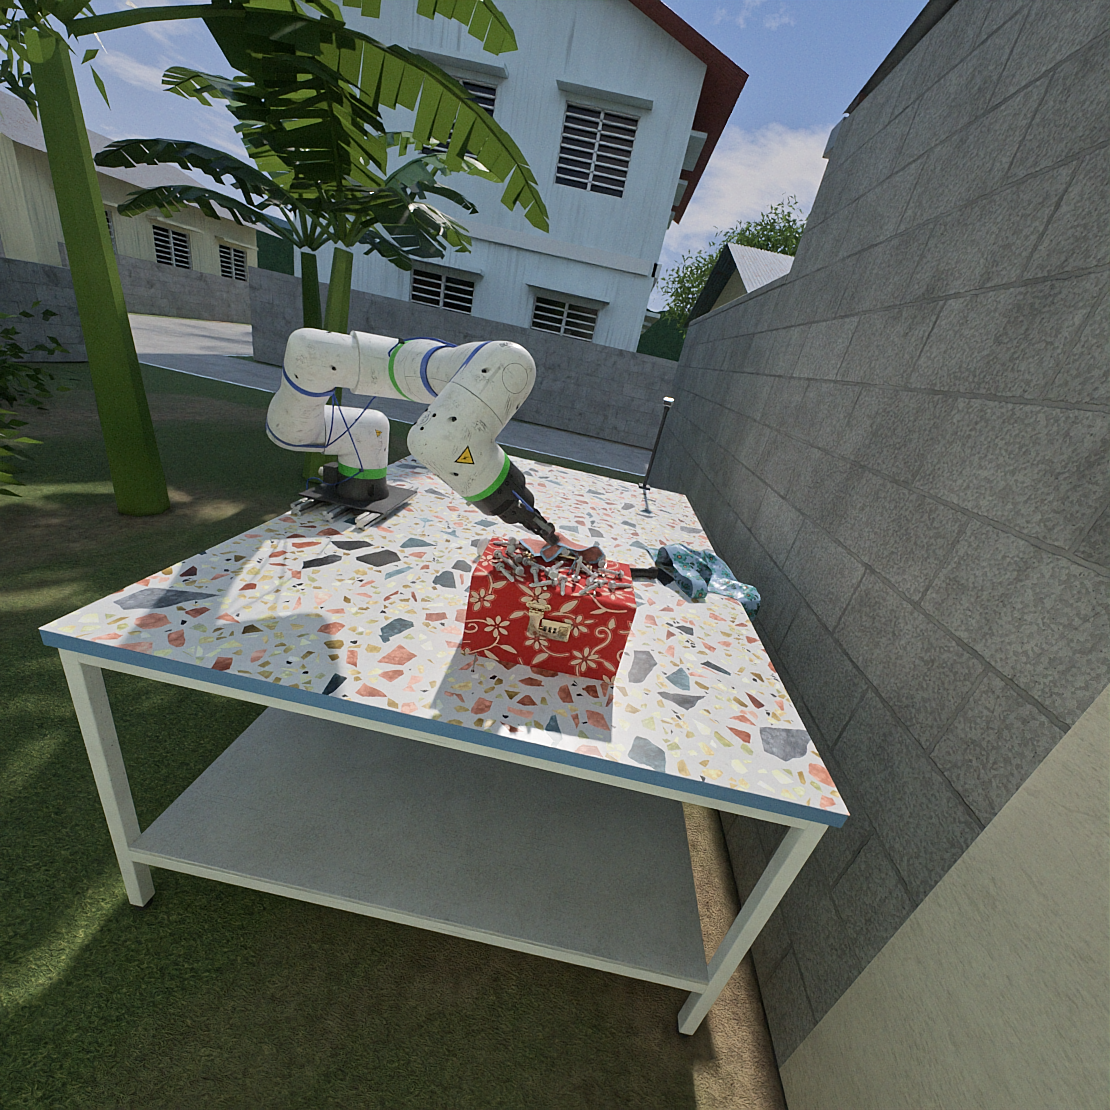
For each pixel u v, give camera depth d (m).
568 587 0.868
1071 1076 0.544
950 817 0.767
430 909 0.981
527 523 0.873
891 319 1.270
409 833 1.116
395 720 0.749
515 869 1.090
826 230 1.871
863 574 1.137
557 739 0.755
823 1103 0.889
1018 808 0.668
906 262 1.262
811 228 2.045
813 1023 0.961
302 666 0.787
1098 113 0.796
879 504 1.138
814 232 1.998
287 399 1.059
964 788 0.755
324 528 1.269
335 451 1.326
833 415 1.466
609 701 0.865
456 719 0.750
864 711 1.024
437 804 1.197
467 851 1.105
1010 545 0.773
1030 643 0.704
